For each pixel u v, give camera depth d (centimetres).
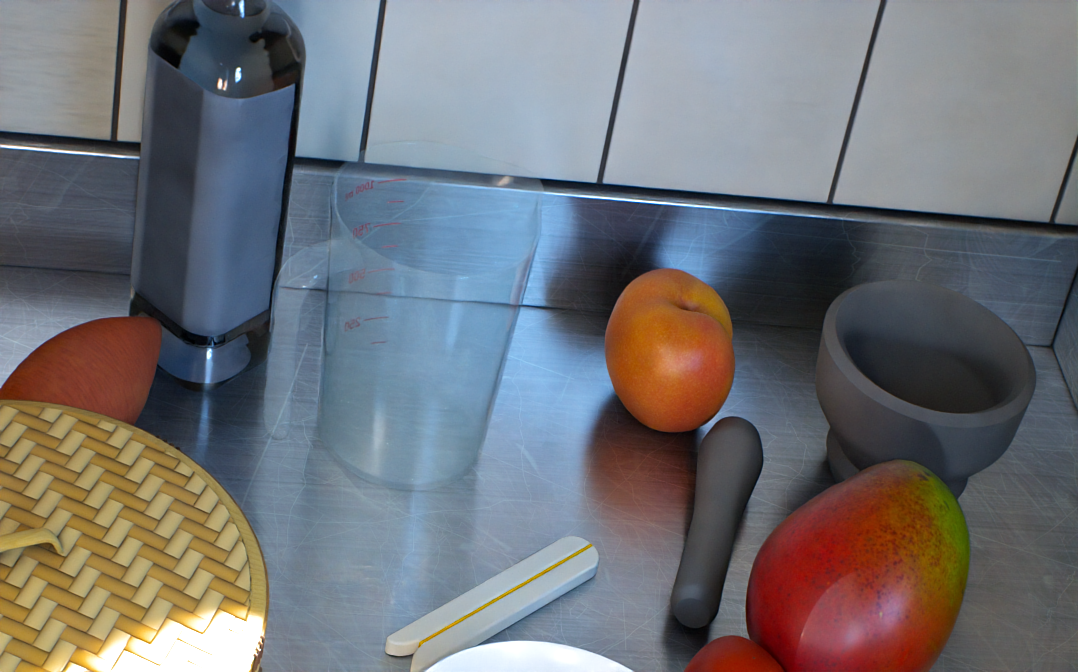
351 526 148.9
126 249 160.2
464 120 158.2
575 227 162.9
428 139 158.7
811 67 158.6
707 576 146.9
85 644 122.5
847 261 166.9
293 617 143.0
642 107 159.0
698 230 164.1
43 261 160.0
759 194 163.9
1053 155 164.6
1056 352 172.2
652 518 154.0
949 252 167.3
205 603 126.1
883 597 138.0
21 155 155.3
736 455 153.5
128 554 127.2
